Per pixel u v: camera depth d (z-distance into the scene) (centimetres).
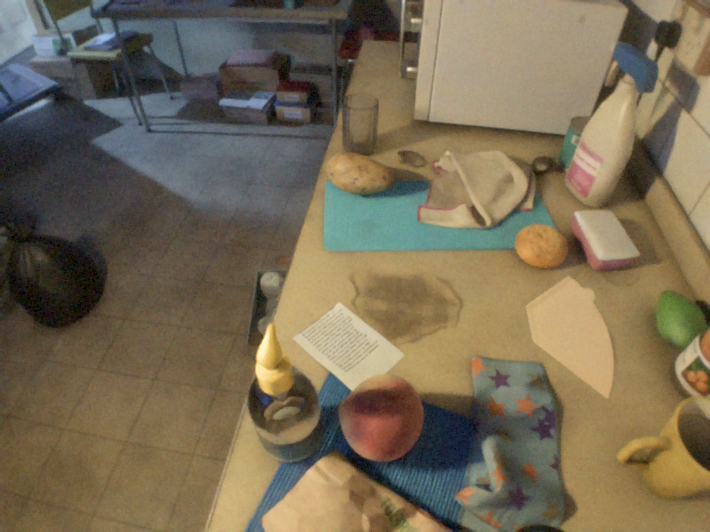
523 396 47.3
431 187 74.3
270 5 203.4
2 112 235.8
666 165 69.6
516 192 71.9
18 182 230.9
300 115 268.3
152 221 206.6
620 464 42.3
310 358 51.7
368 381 42.1
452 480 41.5
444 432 44.9
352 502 37.4
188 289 177.0
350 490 38.1
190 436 134.4
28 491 120.0
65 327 162.8
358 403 39.6
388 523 37.4
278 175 232.7
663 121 70.9
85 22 295.5
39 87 251.4
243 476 42.1
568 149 77.1
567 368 50.5
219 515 39.4
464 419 45.9
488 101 83.8
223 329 163.4
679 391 47.9
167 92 306.7
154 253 191.4
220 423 137.7
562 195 74.3
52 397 142.1
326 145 253.9
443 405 47.5
